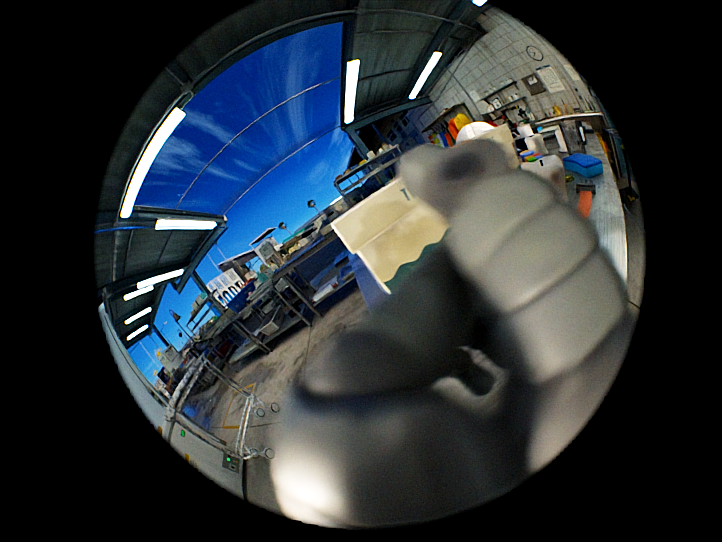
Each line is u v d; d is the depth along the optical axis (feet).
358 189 43.375
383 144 6.109
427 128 10.624
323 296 6.966
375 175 9.297
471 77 4.844
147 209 2.302
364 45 3.069
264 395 4.014
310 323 7.367
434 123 9.641
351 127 8.337
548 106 2.402
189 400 5.222
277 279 6.277
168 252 5.139
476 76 4.537
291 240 38.316
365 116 8.927
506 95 4.122
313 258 27.434
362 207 0.545
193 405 4.311
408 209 0.583
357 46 3.050
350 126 8.306
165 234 4.221
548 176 0.386
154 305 6.349
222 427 2.447
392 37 2.817
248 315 18.894
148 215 2.327
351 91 5.026
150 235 3.106
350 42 2.456
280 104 4.339
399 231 0.615
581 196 0.308
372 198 0.545
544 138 1.095
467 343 0.185
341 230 0.546
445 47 3.703
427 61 4.409
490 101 5.297
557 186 0.378
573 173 0.429
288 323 6.963
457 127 7.723
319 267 17.567
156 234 3.529
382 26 2.088
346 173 5.814
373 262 0.619
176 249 5.692
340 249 18.907
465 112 7.418
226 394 4.826
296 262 6.405
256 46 1.118
